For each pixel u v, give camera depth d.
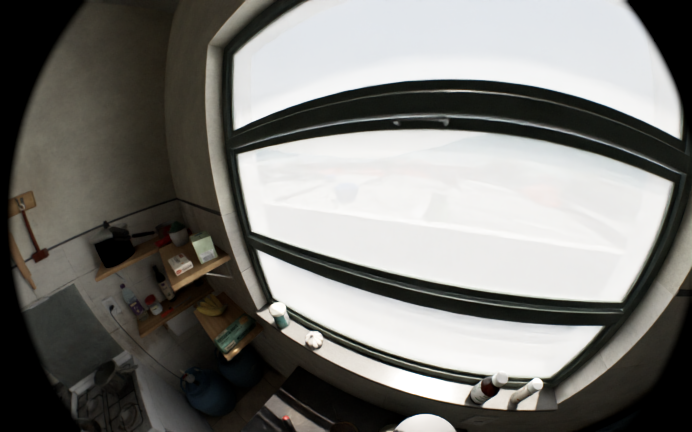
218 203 0.405
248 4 0.169
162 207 0.709
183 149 0.479
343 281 0.347
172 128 0.529
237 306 0.701
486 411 0.225
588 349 0.116
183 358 0.735
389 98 0.188
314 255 0.360
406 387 0.305
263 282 0.542
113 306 0.375
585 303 0.124
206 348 0.935
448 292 0.250
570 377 0.131
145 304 0.576
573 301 0.138
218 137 0.367
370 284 0.304
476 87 0.143
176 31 0.337
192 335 0.849
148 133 0.545
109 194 0.399
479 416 0.234
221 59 0.294
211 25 0.217
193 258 0.443
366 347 0.405
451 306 0.242
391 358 0.368
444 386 0.288
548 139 0.121
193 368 0.699
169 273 0.353
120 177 0.447
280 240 0.409
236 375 0.849
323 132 0.255
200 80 0.296
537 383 0.158
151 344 0.546
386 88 0.191
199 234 0.444
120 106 0.342
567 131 0.106
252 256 0.504
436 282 0.251
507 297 0.199
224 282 0.687
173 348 0.686
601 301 0.105
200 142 0.371
